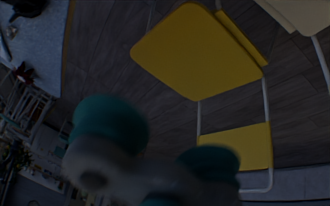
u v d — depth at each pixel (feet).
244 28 3.563
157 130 8.543
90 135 0.170
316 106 5.296
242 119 6.493
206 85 2.566
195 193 0.200
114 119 0.200
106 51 4.574
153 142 10.209
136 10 3.471
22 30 0.772
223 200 0.217
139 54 2.234
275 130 6.872
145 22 3.707
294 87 4.755
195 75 2.427
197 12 1.676
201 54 2.113
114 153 0.171
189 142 9.168
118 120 0.202
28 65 1.084
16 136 5.682
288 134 7.030
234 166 0.295
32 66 1.086
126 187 0.176
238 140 2.277
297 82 4.583
